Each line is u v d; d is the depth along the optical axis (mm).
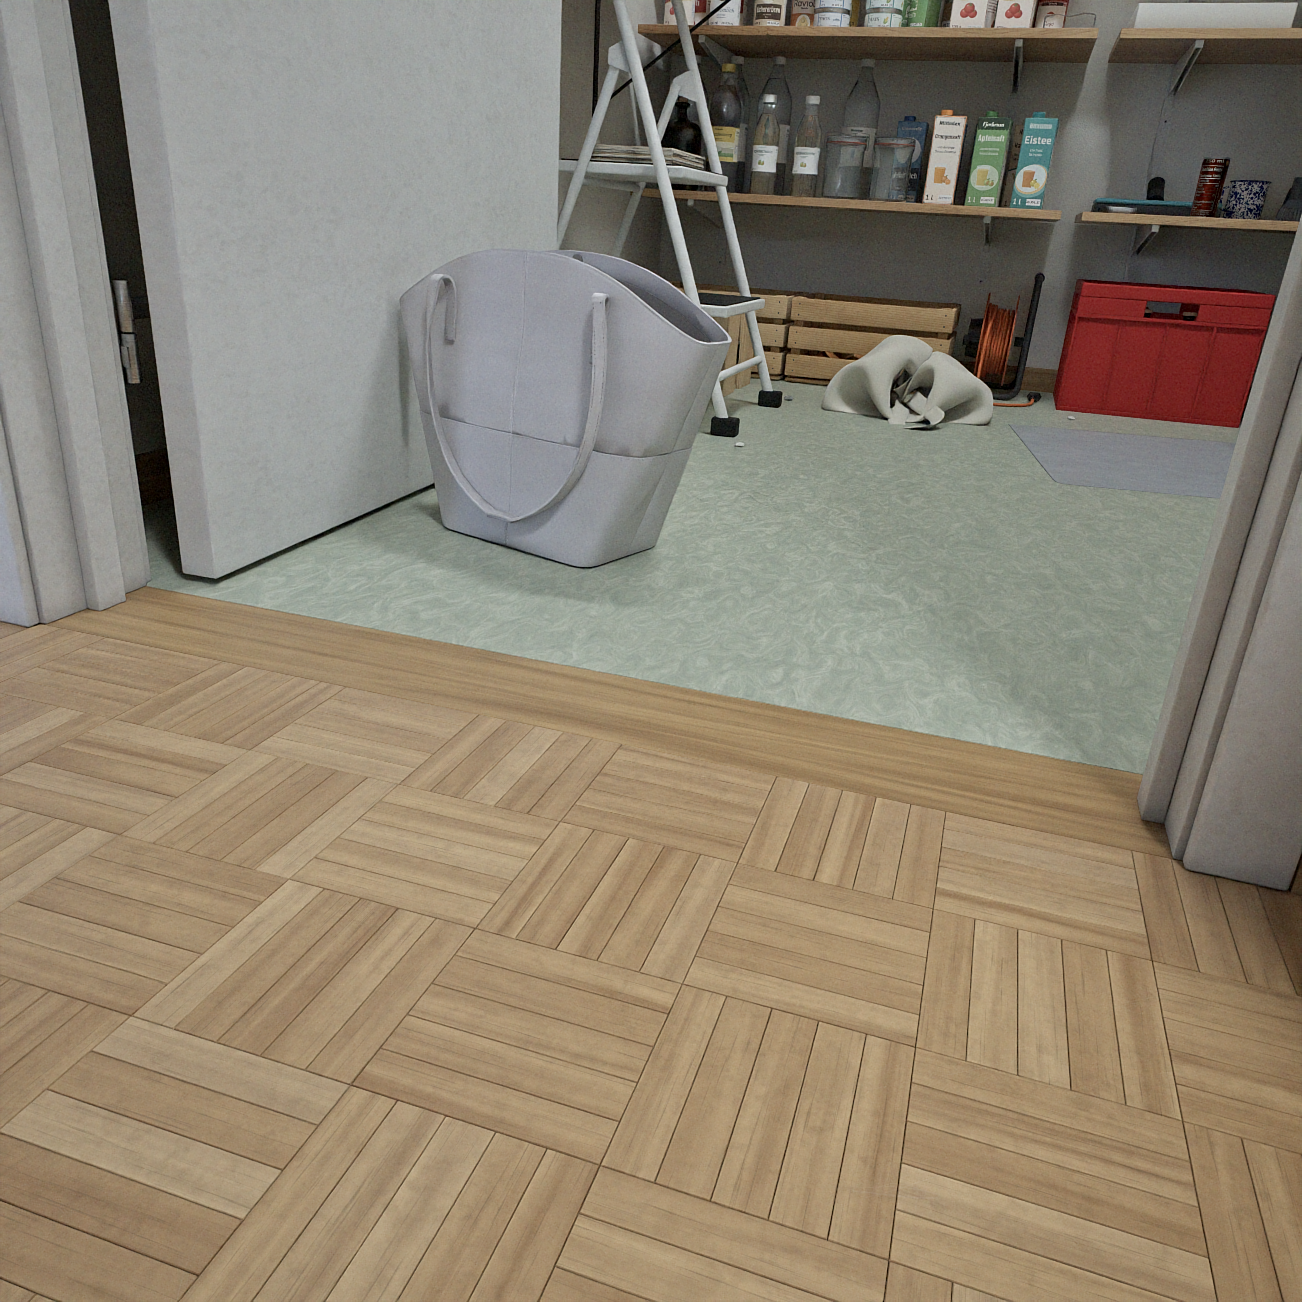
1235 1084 504
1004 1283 401
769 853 662
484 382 1191
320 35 1068
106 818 654
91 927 558
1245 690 623
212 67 931
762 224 2909
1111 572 1286
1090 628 1092
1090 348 2466
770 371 2708
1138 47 2312
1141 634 1084
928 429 2169
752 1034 513
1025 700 909
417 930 571
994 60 2578
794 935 587
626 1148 446
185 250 933
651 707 850
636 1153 444
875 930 596
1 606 922
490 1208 416
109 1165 425
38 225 841
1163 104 2530
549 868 632
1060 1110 481
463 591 1080
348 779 715
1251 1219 435
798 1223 418
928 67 2657
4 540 893
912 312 2552
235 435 1037
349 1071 476
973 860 669
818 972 559
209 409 995
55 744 736
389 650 925
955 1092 487
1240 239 2582
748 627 1034
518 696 854
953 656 995
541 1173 432
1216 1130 477
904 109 2706
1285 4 2156
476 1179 428
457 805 692
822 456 1843
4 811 655
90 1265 386
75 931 554
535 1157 439
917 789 751
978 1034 523
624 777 741
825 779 756
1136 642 1061
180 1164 427
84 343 901
